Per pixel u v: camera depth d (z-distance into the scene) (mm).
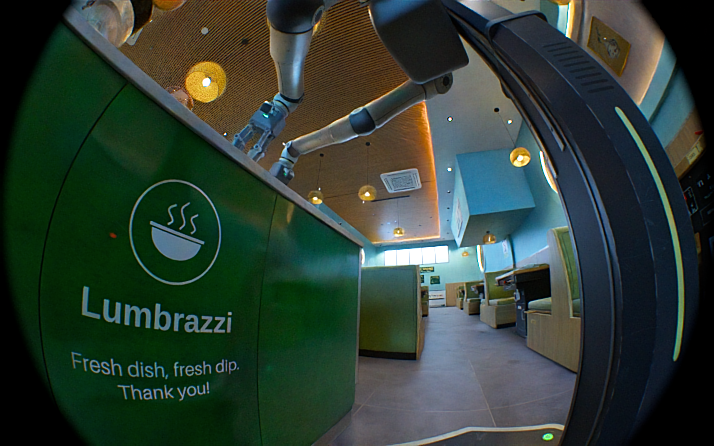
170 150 220
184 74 2156
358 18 1794
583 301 124
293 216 500
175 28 1356
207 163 286
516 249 4139
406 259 10705
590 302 108
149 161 188
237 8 1438
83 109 75
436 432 458
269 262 403
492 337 1835
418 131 3652
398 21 325
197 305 237
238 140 452
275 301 398
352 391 633
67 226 73
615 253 71
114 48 82
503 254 4987
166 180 215
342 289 693
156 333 163
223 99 2848
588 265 119
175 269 217
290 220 487
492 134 3343
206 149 283
